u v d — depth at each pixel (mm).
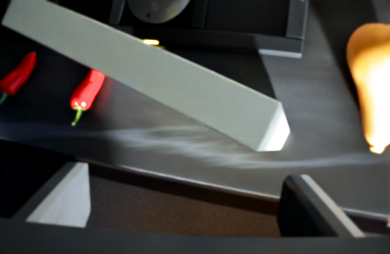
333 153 350
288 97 366
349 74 349
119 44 161
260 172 370
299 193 107
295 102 364
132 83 157
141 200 1320
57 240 53
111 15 414
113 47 161
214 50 392
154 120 407
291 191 112
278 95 369
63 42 170
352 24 351
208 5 388
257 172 371
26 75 451
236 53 384
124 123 418
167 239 56
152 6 390
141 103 413
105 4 427
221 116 145
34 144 455
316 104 358
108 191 1361
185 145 395
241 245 56
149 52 156
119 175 1351
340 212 92
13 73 445
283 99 367
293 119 363
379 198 334
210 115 146
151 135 407
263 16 370
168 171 399
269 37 359
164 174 400
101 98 429
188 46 396
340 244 57
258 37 363
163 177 1300
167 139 401
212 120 146
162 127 404
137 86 157
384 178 333
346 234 80
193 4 394
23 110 464
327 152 352
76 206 108
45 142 449
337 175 347
